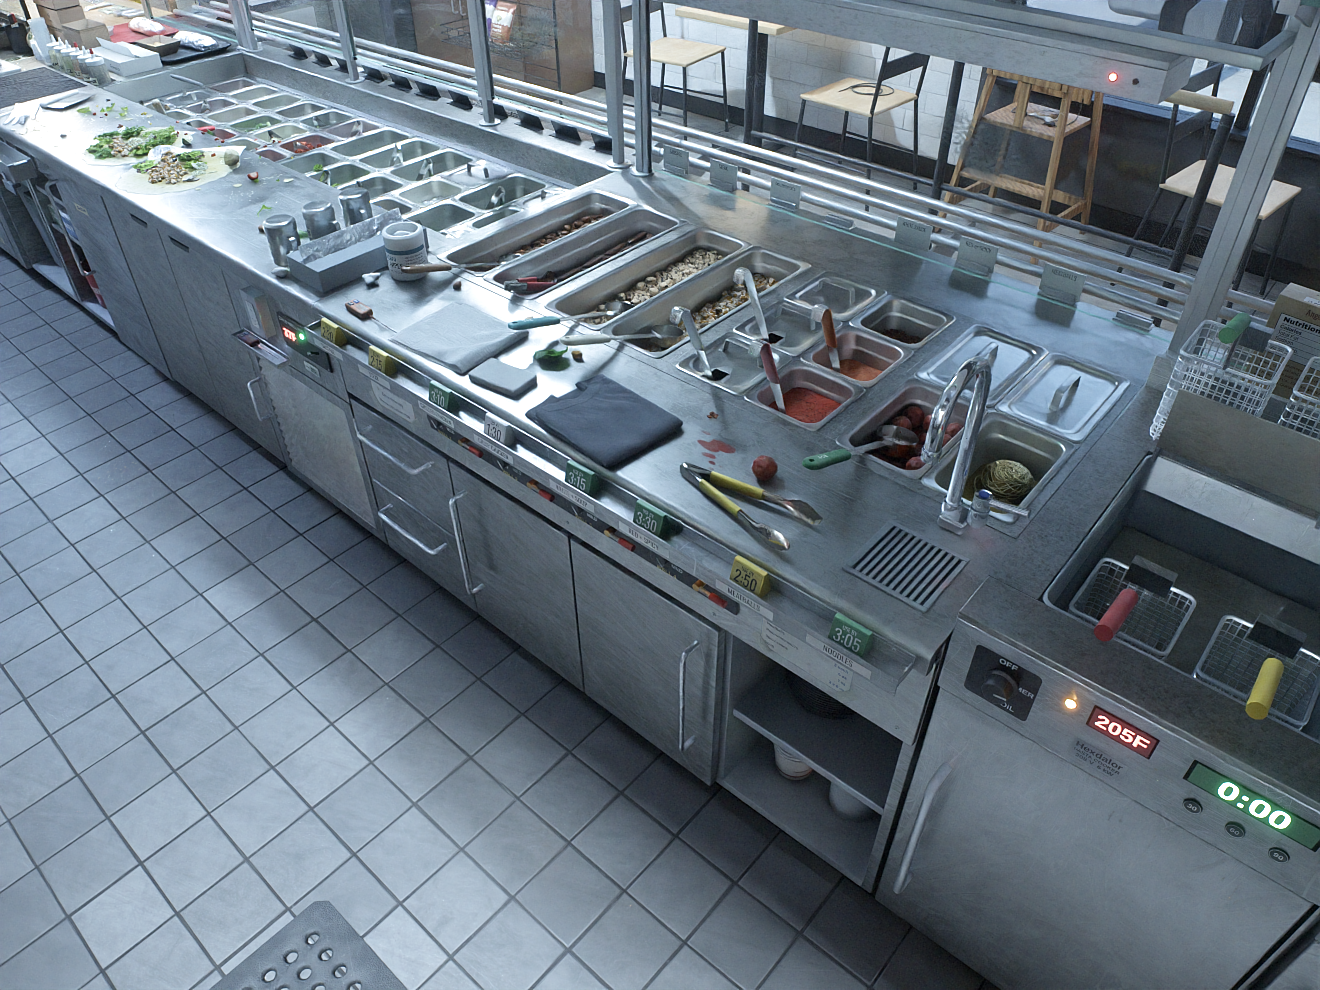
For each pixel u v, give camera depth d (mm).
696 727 1794
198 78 3465
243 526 2670
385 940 1752
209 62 3470
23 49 3641
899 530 1394
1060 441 1557
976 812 1352
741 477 1495
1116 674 1089
